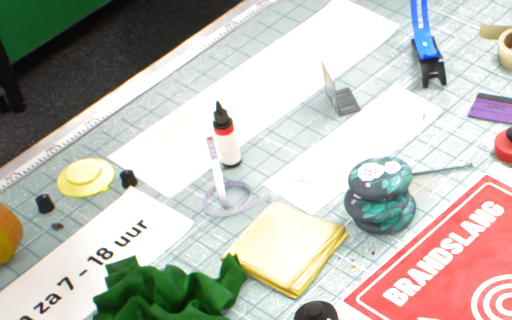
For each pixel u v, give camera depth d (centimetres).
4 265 207.3
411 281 198.5
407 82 235.1
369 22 248.8
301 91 235.2
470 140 222.1
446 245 203.7
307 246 204.0
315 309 189.0
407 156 220.1
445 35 244.9
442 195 212.4
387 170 202.8
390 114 228.6
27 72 396.5
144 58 397.7
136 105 235.5
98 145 227.9
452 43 242.9
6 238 201.0
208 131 228.6
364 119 228.0
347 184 215.9
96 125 232.2
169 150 225.5
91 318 197.5
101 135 229.9
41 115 380.3
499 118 225.2
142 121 232.0
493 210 208.9
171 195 216.8
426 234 205.9
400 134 224.3
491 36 242.2
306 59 242.2
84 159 225.0
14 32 365.8
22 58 402.0
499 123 224.9
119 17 415.0
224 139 215.4
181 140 227.3
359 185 201.0
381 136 224.3
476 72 235.9
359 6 252.1
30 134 374.1
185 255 206.2
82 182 218.2
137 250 207.7
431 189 213.6
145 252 207.2
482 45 241.8
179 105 234.7
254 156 222.8
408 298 196.0
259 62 242.5
